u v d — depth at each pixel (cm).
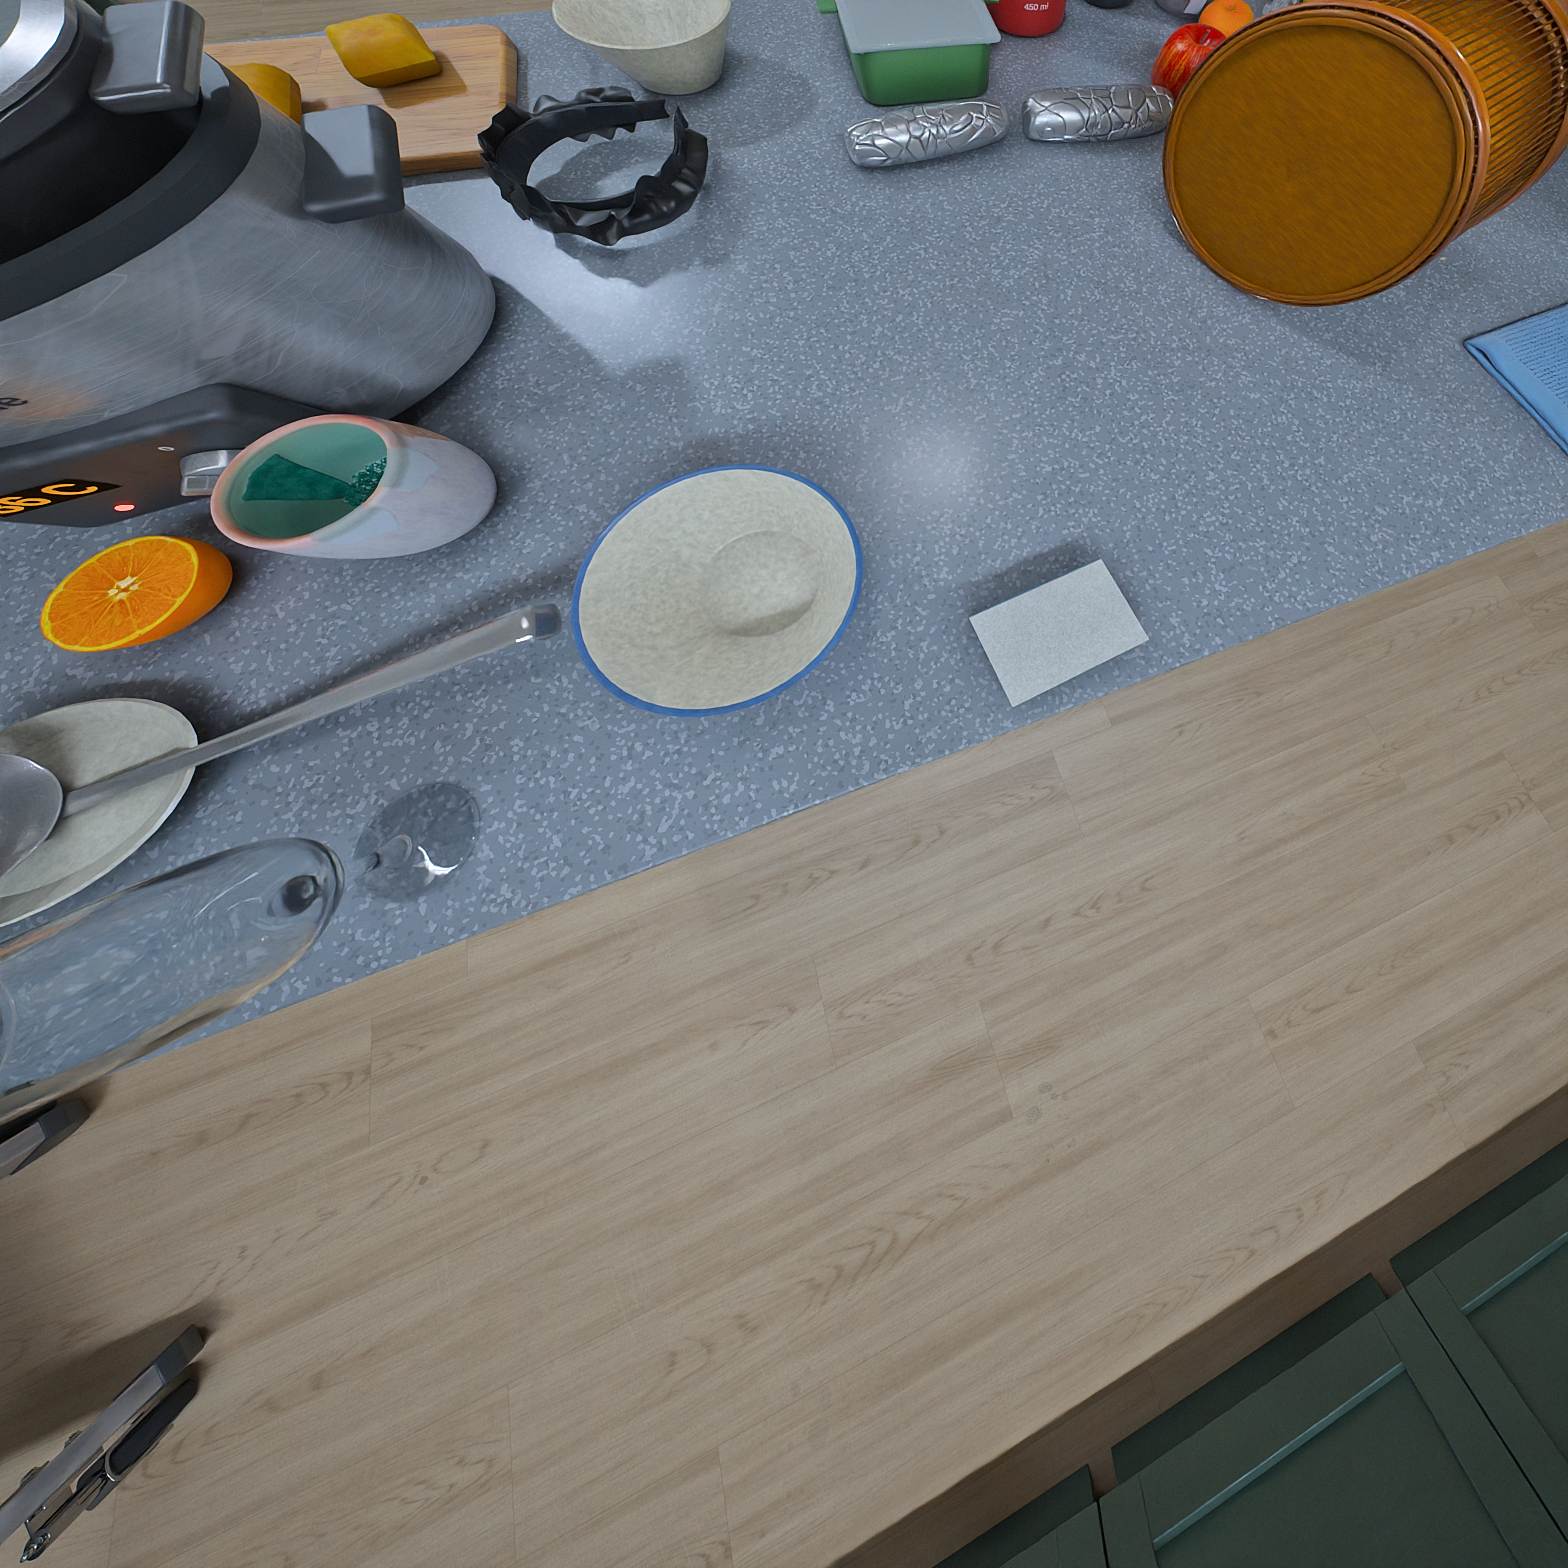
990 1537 72.5
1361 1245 86.6
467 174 47.4
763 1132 86.5
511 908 28.2
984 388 42.8
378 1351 75.2
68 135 21.6
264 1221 79.0
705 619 33.6
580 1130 85.1
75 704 29.1
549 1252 79.9
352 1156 82.2
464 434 38.1
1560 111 33.6
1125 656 35.5
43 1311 74.3
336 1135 82.9
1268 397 44.5
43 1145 76.6
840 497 38.3
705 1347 77.6
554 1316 77.6
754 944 95.6
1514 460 43.9
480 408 38.9
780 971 94.4
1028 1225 84.7
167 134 24.4
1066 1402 78.1
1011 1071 91.6
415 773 30.2
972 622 32.8
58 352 23.5
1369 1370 72.2
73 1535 67.8
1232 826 108.3
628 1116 86.1
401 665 28.7
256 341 28.2
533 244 44.9
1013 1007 94.9
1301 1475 66.4
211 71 26.2
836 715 32.9
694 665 30.0
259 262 26.8
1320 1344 79.8
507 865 28.9
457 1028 88.5
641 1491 72.3
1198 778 111.2
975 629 32.7
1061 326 45.7
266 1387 73.3
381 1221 79.9
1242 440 42.7
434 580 34.2
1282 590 38.1
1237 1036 95.6
